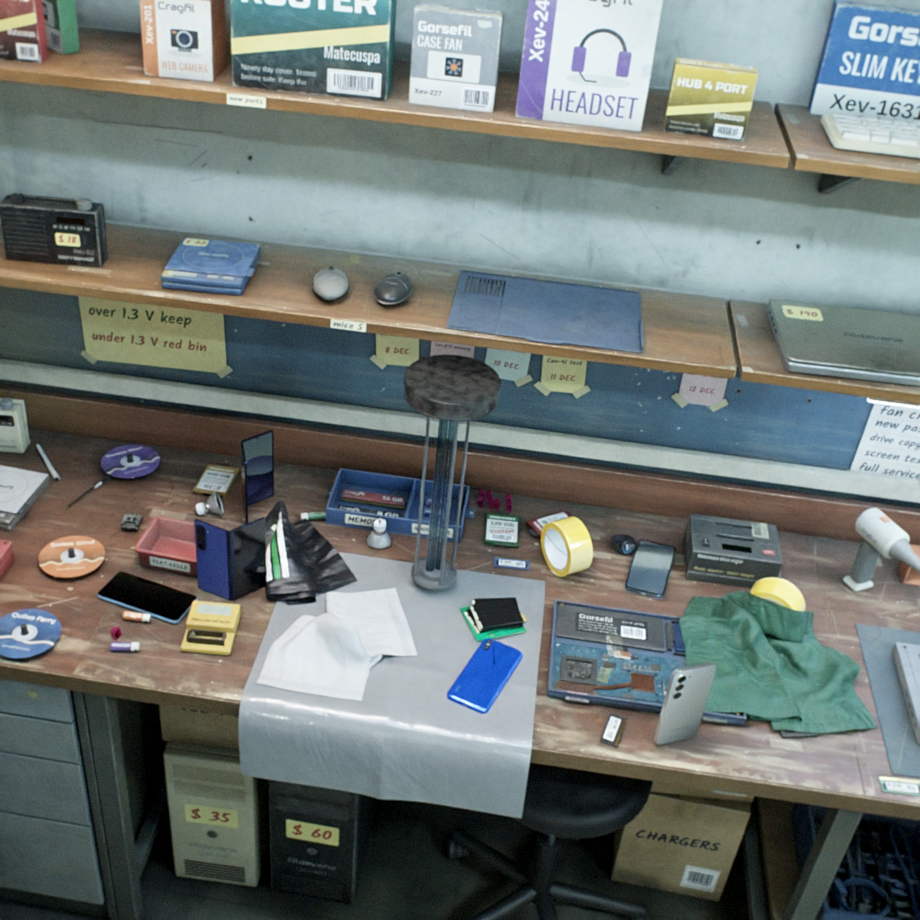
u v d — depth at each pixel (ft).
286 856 7.718
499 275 6.890
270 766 6.273
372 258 6.997
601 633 6.676
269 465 7.487
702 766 5.992
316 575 6.999
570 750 6.022
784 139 5.854
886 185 6.393
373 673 6.376
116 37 6.365
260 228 7.072
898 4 5.862
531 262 6.952
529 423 7.596
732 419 7.367
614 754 6.019
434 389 6.099
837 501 7.530
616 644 6.619
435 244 6.972
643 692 6.336
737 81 5.460
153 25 5.694
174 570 6.932
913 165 5.517
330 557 7.083
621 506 7.772
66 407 7.950
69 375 7.794
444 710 6.180
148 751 7.883
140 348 7.672
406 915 7.923
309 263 6.883
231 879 7.951
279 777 6.313
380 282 6.513
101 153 6.936
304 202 6.935
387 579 7.035
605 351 6.239
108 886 7.450
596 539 7.507
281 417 7.843
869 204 6.466
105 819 7.045
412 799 6.252
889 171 5.471
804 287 6.799
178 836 7.744
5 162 7.055
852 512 7.544
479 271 6.950
